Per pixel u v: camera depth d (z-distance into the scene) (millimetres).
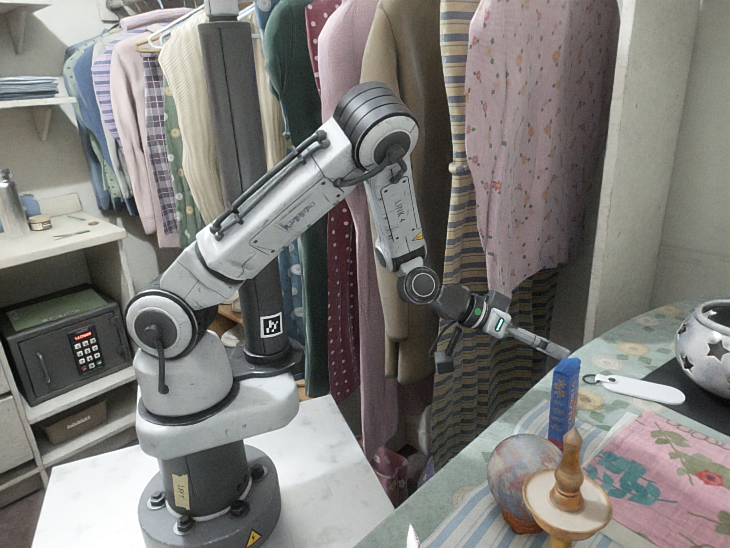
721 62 959
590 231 1228
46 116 1787
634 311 1080
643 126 868
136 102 1664
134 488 709
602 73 1000
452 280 920
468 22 781
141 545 621
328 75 907
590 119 1015
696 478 552
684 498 529
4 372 1631
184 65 1347
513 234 931
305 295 1251
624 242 932
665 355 792
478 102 739
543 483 421
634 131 843
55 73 1922
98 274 2072
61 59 1925
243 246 491
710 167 1020
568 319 1337
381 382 1184
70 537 638
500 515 523
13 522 1694
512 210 870
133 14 2050
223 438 558
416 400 1328
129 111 1648
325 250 1264
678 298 1133
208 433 550
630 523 504
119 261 1838
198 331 527
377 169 470
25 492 1800
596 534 498
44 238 1728
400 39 845
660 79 877
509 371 1199
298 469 728
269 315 612
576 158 1022
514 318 1147
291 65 1079
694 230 1072
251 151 545
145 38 1643
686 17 902
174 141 1560
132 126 1666
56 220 1954
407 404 1326
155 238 2337
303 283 1262
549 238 987
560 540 408
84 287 2080
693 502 524
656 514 512
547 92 867
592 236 1228
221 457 583
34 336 1737
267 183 492
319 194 485
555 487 398
